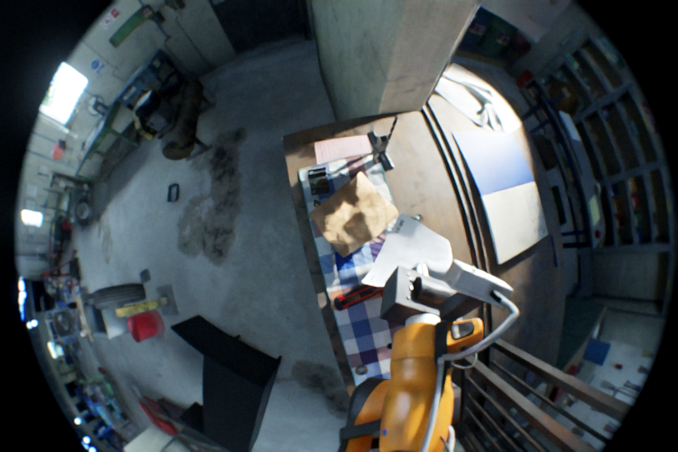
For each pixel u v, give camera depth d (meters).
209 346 1.009
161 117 0.839
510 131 0.495
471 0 0.095
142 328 1.058
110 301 0.612
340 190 0.449
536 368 0.220
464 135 0.490
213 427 0.850
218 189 1.481
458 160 0.486
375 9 0.215
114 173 1.525
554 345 0.441
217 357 0.949
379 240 0.470
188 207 1.473
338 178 0.480
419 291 0.255
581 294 1.186
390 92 0.404
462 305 0.182
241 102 1.544
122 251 1.442
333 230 0.461
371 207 0.459
